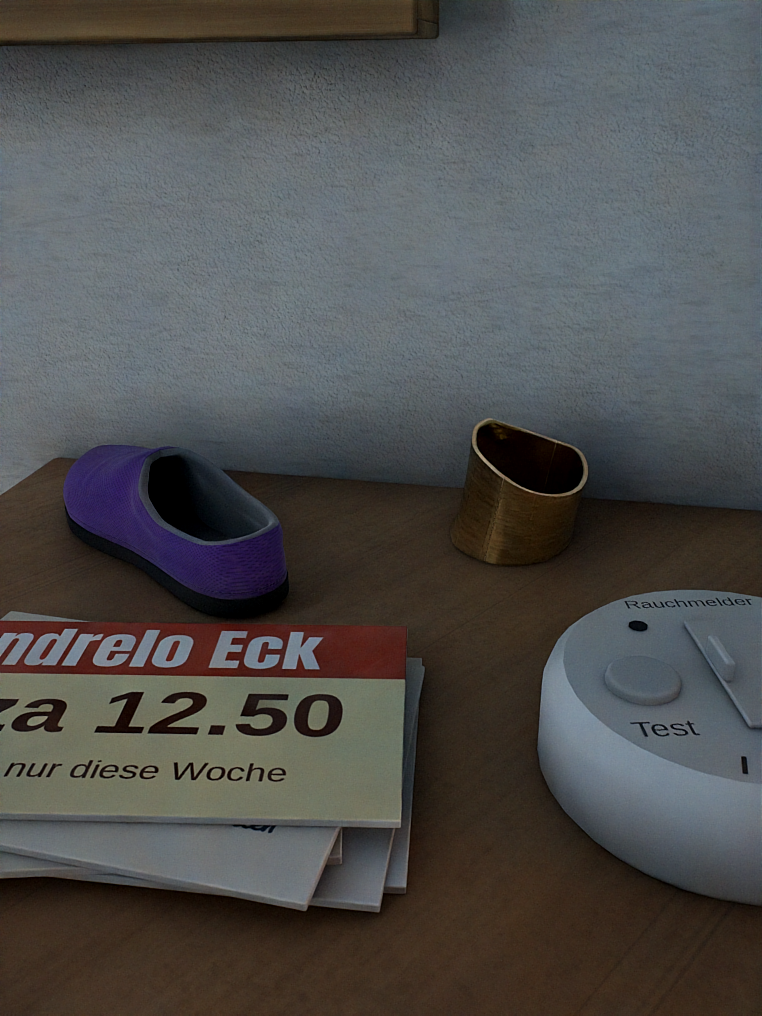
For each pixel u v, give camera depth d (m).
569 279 0.472
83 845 0.266
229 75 0.467
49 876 0.267
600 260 0.465
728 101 0.426
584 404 0.495
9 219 0.521
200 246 0.505
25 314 0.543
